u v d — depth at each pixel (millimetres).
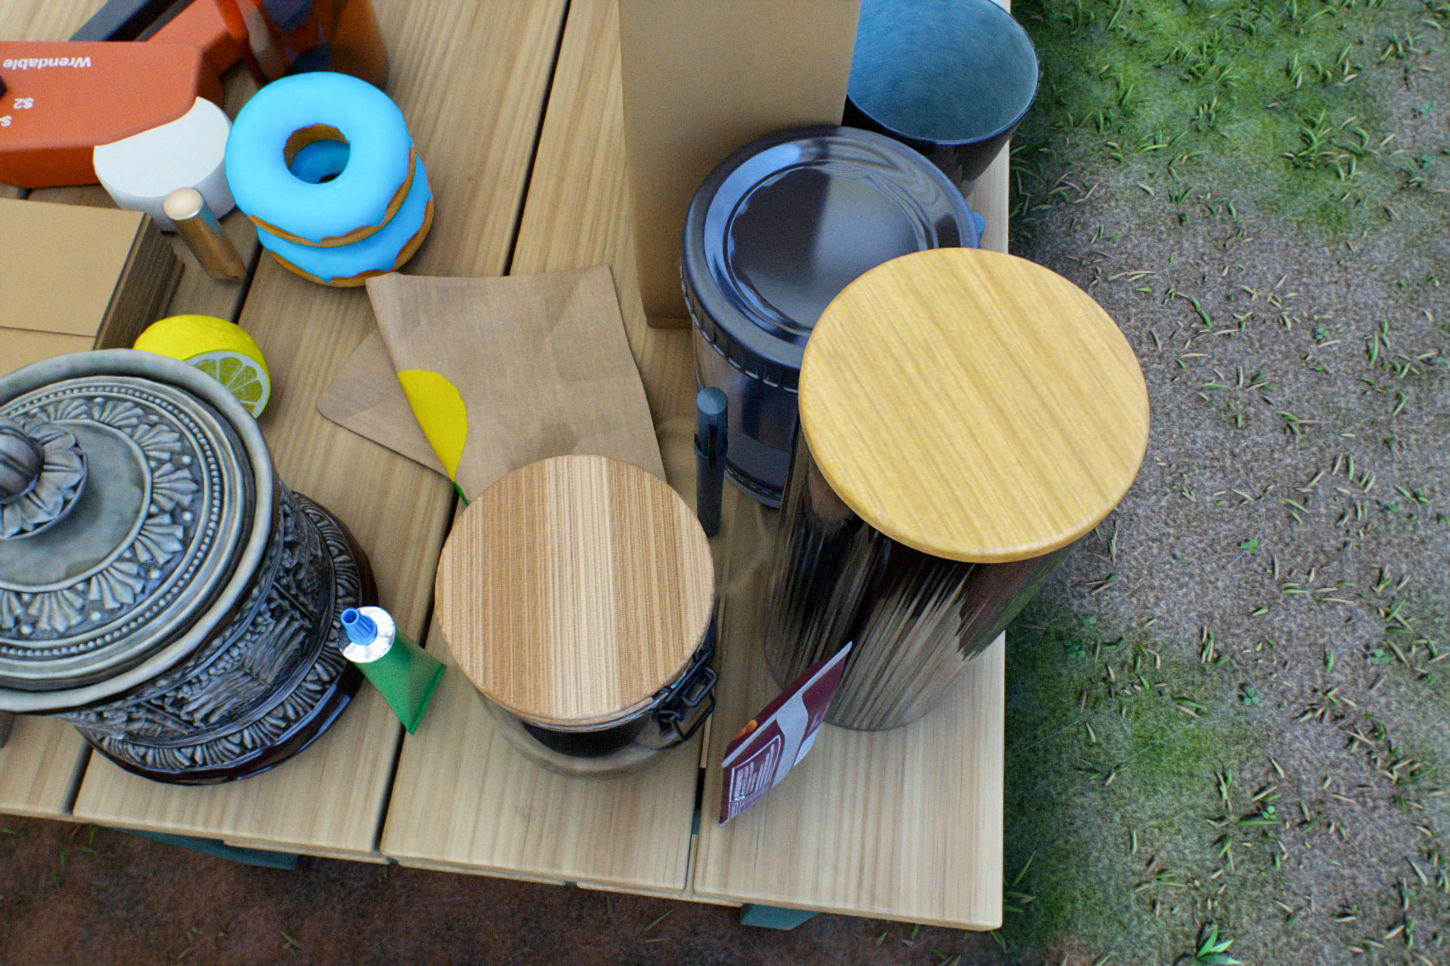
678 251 540
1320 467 1542
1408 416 1577
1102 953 1283
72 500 365
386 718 521
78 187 640
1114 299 1647
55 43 635
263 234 593
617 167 652
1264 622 1449
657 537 406
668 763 514
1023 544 303
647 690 383
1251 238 1690
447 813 503
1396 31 1876
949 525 305
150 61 631
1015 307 334
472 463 547
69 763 509
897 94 628
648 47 424
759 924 1242
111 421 401
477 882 1301
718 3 412
